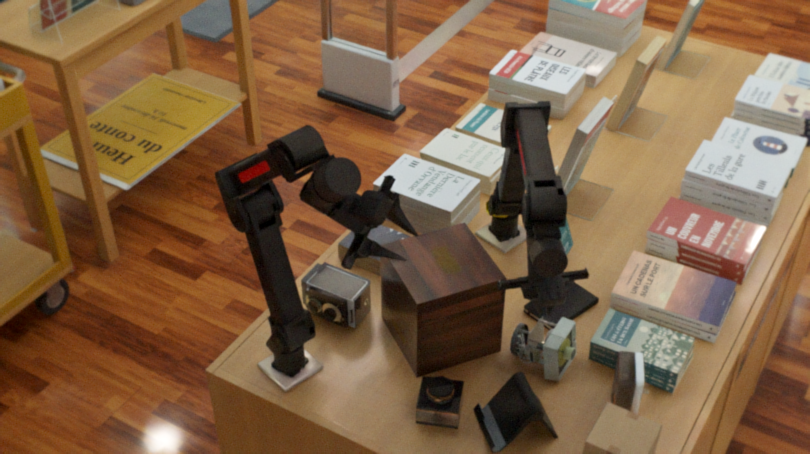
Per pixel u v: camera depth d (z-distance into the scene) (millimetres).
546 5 4959
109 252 3487
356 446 1905
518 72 2759
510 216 2305
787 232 2366
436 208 2297
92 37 3080
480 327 2007
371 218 1563
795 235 2360
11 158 3462
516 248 2324
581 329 2125
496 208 2252
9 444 2911
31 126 2885
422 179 2372
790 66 2843
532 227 1839
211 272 3473
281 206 1847
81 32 3104
